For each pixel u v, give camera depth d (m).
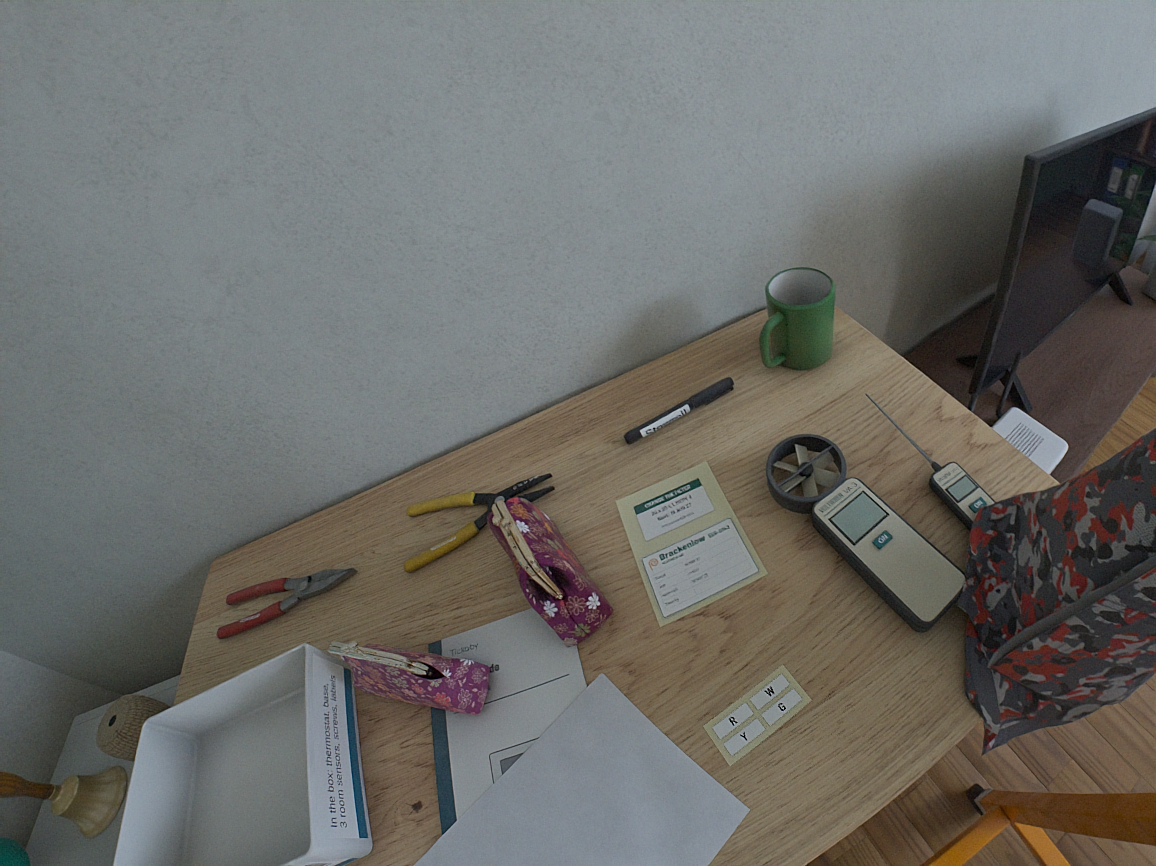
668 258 0.541
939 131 0.683
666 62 0.425
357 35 0.272
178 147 0.222
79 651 0.263
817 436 0.426
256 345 0.321
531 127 0.389
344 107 0.291
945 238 0.833
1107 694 0.204
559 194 0.435
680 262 0.553
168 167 0.222
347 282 0.353
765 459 0.445
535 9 0.339
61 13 0.133
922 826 0.567
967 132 0.721
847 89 0.554
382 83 0.300
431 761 0.228
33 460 0.201
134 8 0.164
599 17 0.370
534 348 0.500
